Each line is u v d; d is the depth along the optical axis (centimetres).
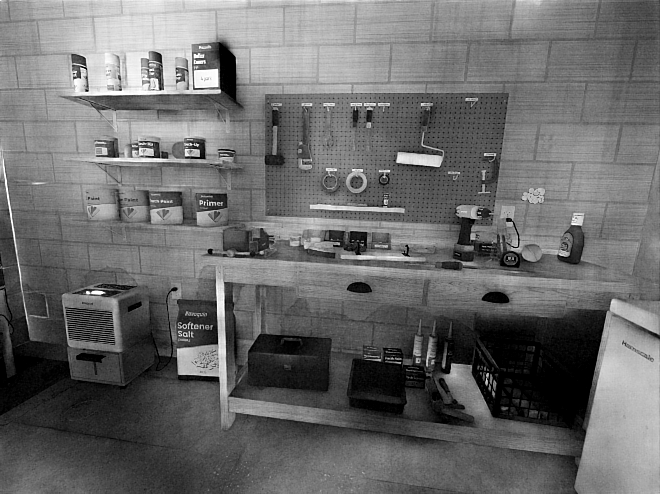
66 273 206.7
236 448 134.2
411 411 136.0
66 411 152.0
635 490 90.2
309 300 185.8
